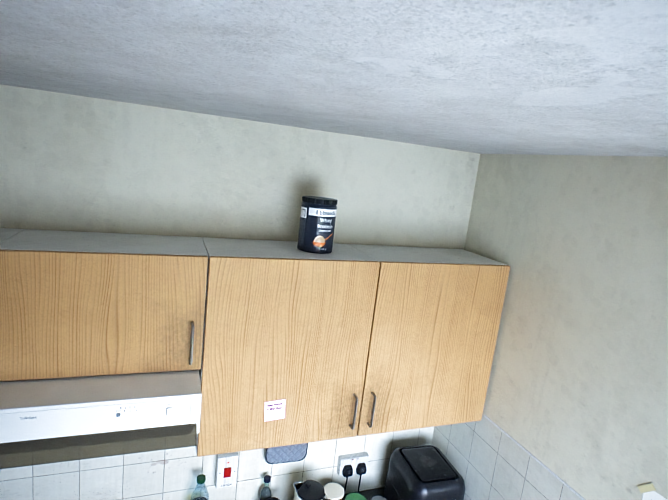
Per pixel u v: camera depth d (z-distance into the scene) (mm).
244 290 1398
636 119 732
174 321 1341
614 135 944
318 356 1541
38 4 465
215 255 1364
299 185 1722
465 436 1999
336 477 2078
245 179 1645
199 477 1748
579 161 1505
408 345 1667
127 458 1707
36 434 1138
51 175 1426
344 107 985
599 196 1430
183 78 838
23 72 1009
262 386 1490
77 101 1410
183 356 1373
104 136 1456
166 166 1541
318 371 1554
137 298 1290
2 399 1139
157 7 430
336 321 1538
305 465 2003
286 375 1513
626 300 1332
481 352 1804
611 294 1377
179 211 1587
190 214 1602
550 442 1567
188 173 1571
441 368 1747
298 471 1996
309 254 1537
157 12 446
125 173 1500
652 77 478
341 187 1786
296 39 487
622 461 1322
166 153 1532
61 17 506
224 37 512
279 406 1528
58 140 1413
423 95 734
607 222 1400
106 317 1271
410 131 1350
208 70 728
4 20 550
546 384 1594
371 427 1686
